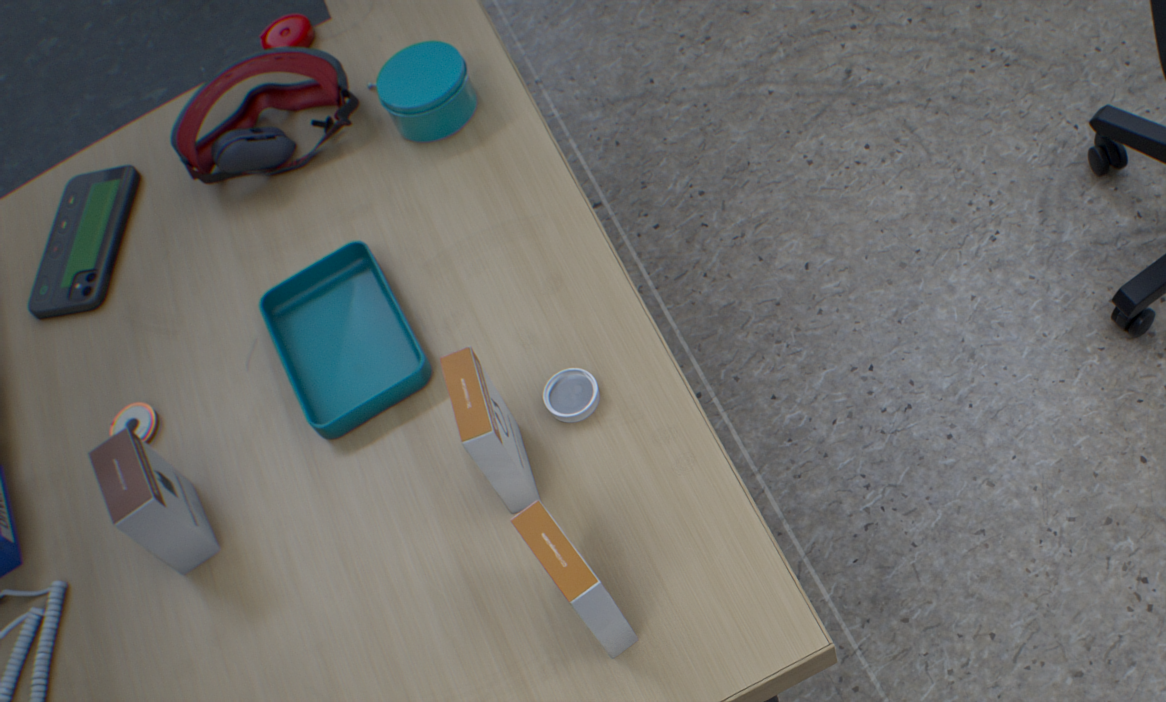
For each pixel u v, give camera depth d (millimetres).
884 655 1586
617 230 1834
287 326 884
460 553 818
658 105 1929
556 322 885
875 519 1656
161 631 796
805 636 796
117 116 980
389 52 995
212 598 805
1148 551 1639
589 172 1878
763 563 815
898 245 1820
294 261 911
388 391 839
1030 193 1858
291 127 965
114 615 800
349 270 902
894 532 1649
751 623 799
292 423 856
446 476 839
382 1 1021
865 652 1588
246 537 822
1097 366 1743
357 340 878
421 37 1001
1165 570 1629
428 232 918
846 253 1815
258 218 929
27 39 1031
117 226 918
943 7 2011
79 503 834
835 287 1792
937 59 1964
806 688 1570
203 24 1021
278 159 930
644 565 814
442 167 943
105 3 1043
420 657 790
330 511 830
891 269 1804
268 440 851
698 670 788
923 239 1825
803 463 1686
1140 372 1740
